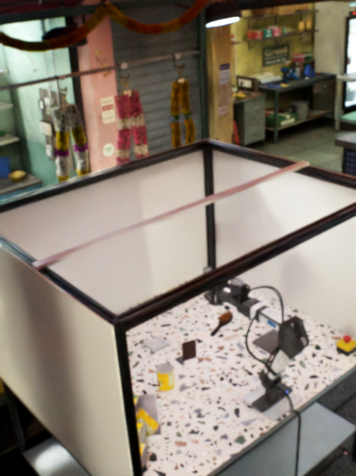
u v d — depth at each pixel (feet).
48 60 14.643
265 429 7.606
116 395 5.657
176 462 7.177
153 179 10.016
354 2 28.217
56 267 9.244
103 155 14.276
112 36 14.053
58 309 6.110
